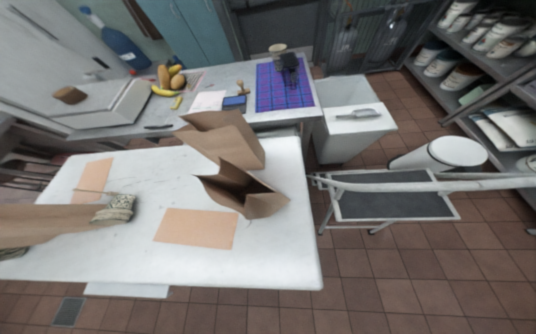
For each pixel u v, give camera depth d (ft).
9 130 4.327
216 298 3.216
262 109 2.020
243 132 1.114
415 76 5.186
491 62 3.380
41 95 3.983
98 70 2.555
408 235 3.301
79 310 3.450
